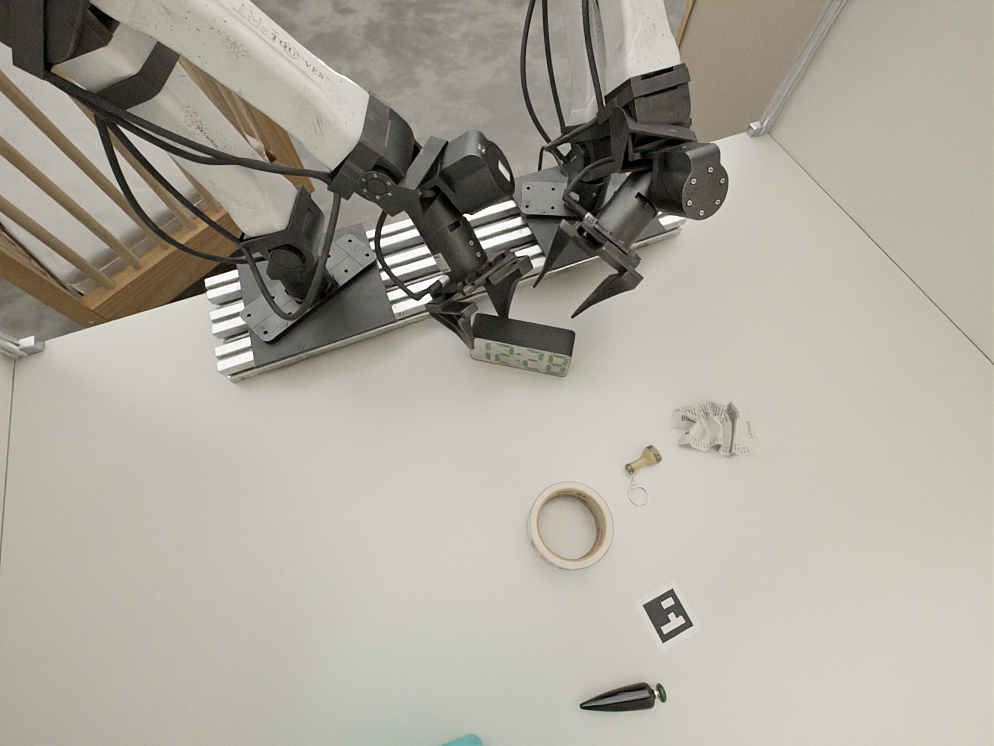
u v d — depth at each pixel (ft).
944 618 1.660
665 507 1.832
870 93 2.209
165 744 1.501
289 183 1.647
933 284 2.235
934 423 1.986
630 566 1.736
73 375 2.088
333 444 1.946
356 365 2.110
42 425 1.983
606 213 1.715
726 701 1.552
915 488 1.864
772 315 2.229
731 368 2.103
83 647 1.621
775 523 1.805
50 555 1.754
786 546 1.767
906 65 2.037
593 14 1.663
